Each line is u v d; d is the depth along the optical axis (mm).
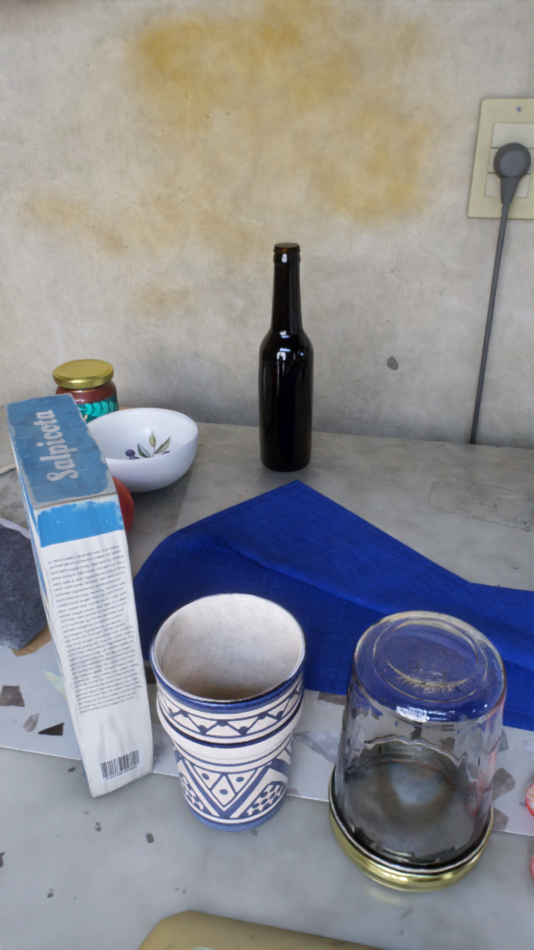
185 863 384
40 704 477
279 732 356
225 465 761
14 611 518
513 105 731
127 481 678
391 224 817
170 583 586
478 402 877
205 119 799
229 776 365
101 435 749
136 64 785
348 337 894
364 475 741
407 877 364
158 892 371
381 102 758
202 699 333
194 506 690
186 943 344
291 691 351
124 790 422
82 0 764
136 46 776
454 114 751
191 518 672
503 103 732
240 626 405
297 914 361
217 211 847
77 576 340
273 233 848
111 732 397
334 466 758
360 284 858
